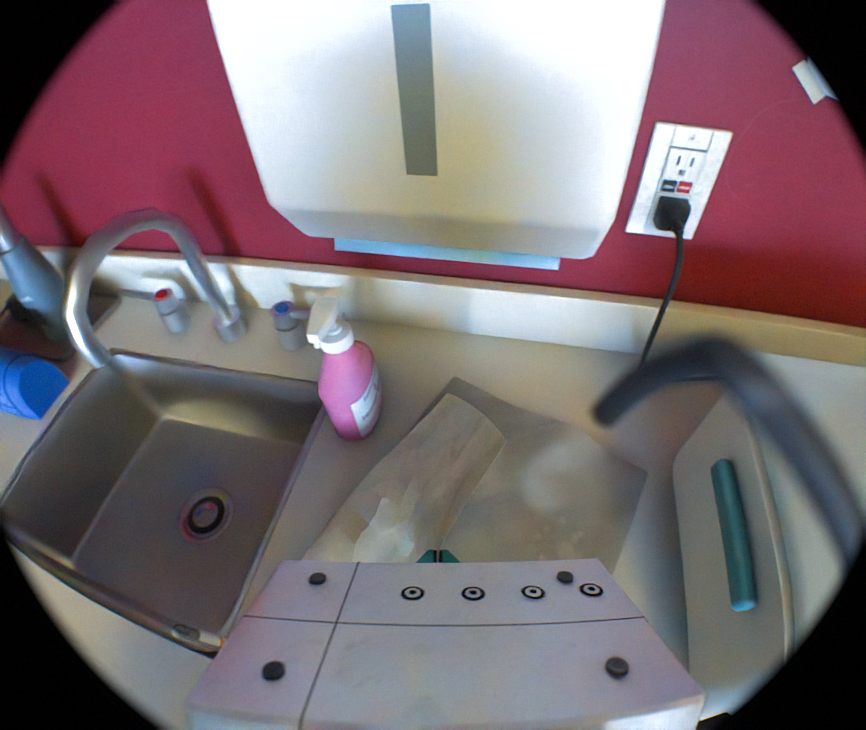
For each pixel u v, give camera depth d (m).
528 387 0.492
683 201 0.373
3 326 0.622
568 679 0.096
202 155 0.466
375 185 0.310
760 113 0.312
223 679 0.092
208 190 0.503
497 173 0.283
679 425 0.446
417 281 0.514
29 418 0.487
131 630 0.321
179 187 0.508
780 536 0.207
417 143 0.279
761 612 0.199
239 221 0.531
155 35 0.365
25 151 0.504
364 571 0.151
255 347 0.560
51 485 0.479
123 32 0.364
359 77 0.254
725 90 0.308
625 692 0.089
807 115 0.298
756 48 0.276
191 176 0.492
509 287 0.497
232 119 0.425
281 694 0.089
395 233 0.367
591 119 0.244
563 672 0.098
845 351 0.435
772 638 0.181
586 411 0.465
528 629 0.117
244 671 0.096
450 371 0.515
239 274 0.571
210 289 0.513
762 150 0.333
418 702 0.089
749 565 0.218
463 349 0.539
